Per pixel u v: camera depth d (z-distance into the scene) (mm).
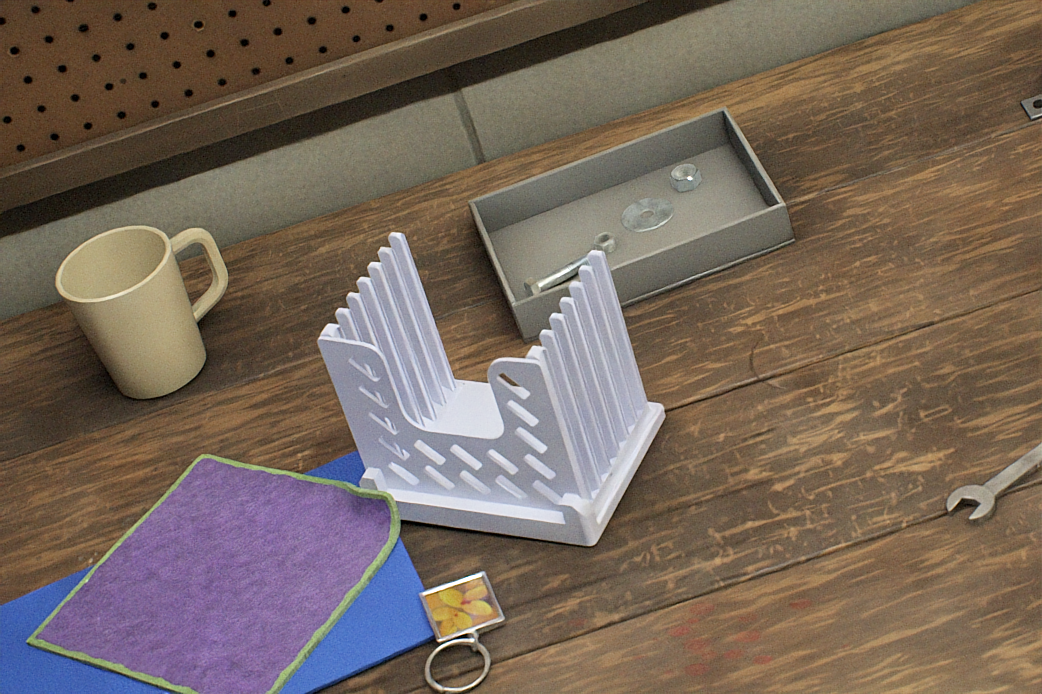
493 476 1643
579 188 1920
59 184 1917
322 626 1628
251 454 1793
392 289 1693
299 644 1621
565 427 1604
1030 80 1913
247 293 1944
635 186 1922
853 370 1709
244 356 1884
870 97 1945
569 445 1611
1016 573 1532
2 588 1746
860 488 1621
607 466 1655
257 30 1889
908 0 2004
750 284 1805
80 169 1913
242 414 1830
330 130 1967
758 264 1820
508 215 1917
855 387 1696
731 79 2012
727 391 1727
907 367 1699
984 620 1510
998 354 1687
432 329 1730
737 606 1567
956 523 1576
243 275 1963
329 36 1904
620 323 1655
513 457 1623
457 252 1919
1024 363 1674
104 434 1851
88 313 1815
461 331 1843
